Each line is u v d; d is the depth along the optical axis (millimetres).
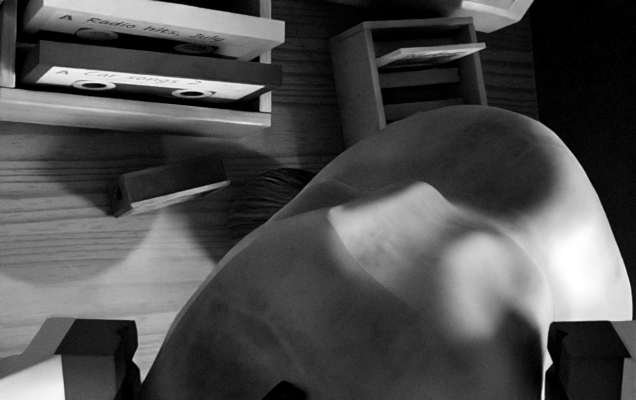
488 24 551
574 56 680
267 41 430
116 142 463
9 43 405
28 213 442
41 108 415
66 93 435
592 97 666
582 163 675
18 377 150
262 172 496
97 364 158
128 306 458
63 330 166
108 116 432
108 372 158
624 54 640
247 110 466
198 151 482
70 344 161
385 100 529
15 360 155
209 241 480
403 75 514
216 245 481
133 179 437
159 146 473
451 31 533
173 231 472
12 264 436
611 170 652
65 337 164
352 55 502
